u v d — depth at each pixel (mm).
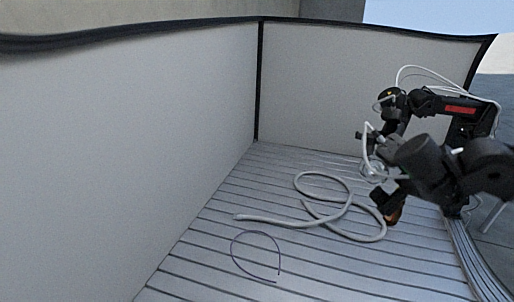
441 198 391
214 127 979
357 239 888
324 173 1235
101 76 470
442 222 981
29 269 393
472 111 743
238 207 1025
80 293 502
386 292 726
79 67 421
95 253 532
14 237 365
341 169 1299
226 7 1166
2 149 331
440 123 1209
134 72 549
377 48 1154
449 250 856
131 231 635
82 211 484
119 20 630
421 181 391
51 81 378
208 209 1010
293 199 1080
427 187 391
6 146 335
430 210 1044
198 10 959
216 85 932
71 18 507
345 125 1358
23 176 363
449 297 704
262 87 1399
